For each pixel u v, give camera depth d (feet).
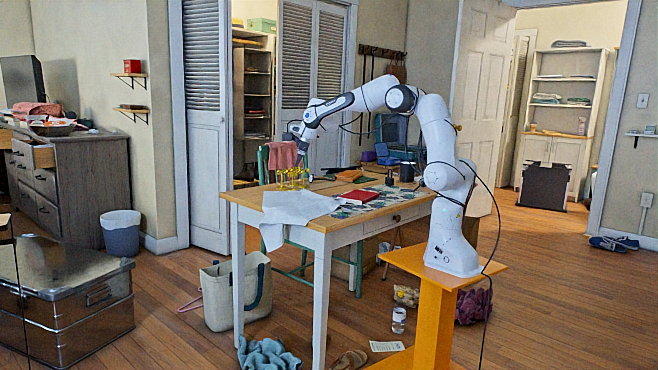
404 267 4.869
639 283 9.168
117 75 8.917
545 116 17.719
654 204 11.174
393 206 5.406
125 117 9.954
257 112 12.489
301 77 12.162
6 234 10.561
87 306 5.823
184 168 9.734
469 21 11.317
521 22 17.965
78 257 6.543
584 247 11.344
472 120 12.360
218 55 8.810
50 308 5.440
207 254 9.803
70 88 12.371
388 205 5.432
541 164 17.078
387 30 14.693
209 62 9.064
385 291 8.302
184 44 9.327
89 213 9.509
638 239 11.469
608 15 15.864
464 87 11.770
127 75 8.578
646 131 10.899
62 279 5.784
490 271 4.835
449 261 4.792
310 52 12.254
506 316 7.525
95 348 6.048
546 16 17.288
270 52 12.400
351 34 13.229
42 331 5.570
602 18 16.003
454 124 11.740
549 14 17.204
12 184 11.934
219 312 6.551
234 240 5.877
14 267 6.098
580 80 16.067
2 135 11.040
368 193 5.823
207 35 8.961
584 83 16.602
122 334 6.453
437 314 5.040
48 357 5.668
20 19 13.909
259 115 12.586
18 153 9.289
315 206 5.123
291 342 6.475
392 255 5.202
